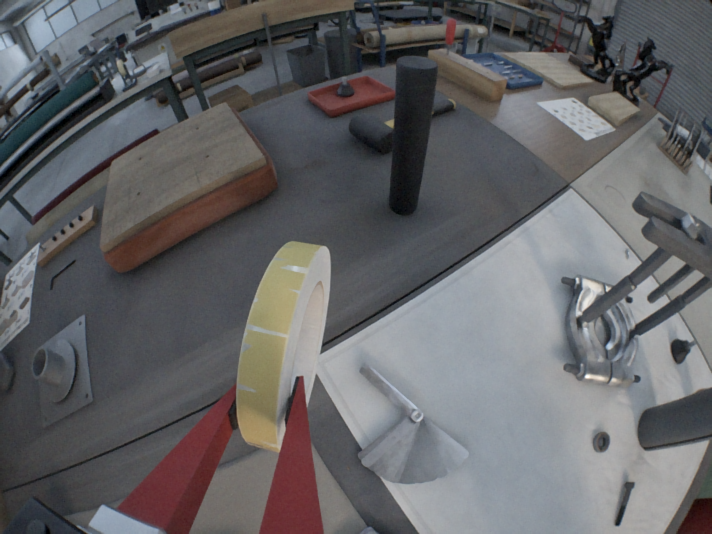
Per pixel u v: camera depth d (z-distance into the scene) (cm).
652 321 25.6
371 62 286.2
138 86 112.5
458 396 32.4
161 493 6.0
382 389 32.4
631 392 28.0
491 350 35.0
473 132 60.6
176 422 32.3
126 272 45.9
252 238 47.4
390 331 37.6
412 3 549.4
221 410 10.6
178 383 35.1
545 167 53.8
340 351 36.7
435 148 57.3
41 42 462.8
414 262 43.0
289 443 9.1
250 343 10.7
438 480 27.3
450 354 35.3
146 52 256.2
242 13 119.3
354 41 199.1
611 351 30.4
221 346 37.9
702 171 58.5
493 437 29.1
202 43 121.9
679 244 13.9
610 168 54.4
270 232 47.8
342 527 25.1
